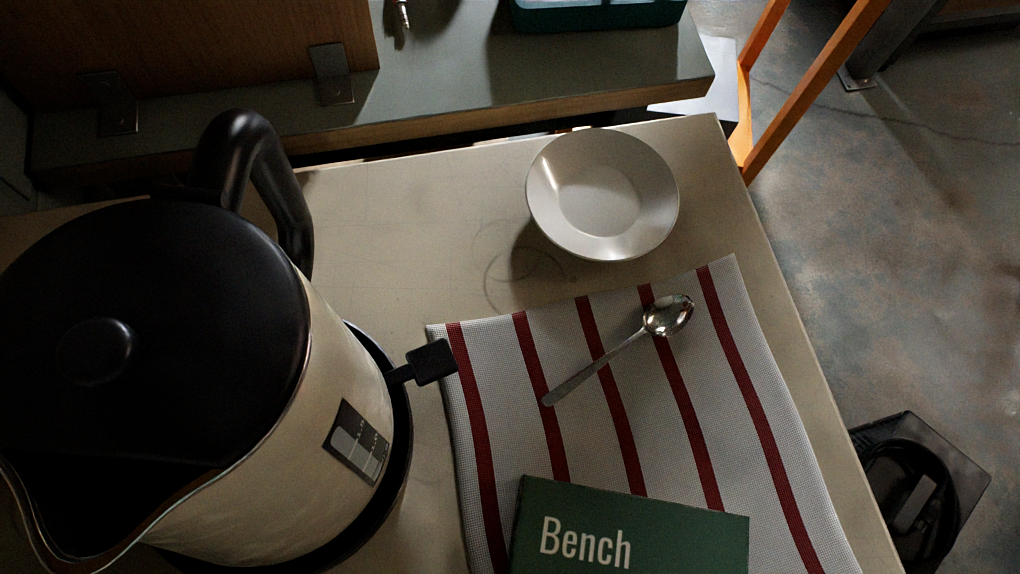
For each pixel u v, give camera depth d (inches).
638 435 17.38
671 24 24.62
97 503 10.81
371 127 22.53
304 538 13.11
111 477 12.85
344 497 13.12
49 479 9.46
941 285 59.05
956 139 65.73
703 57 24.31
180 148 21.52
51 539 8.09
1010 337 57.38
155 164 21.90
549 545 15.49
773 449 17.41
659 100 24.69
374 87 22.93
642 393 17.84
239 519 10.16
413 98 22.84
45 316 8.65
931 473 40.46
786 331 18.84
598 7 23.36
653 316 18.61
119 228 9.33
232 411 8.46
